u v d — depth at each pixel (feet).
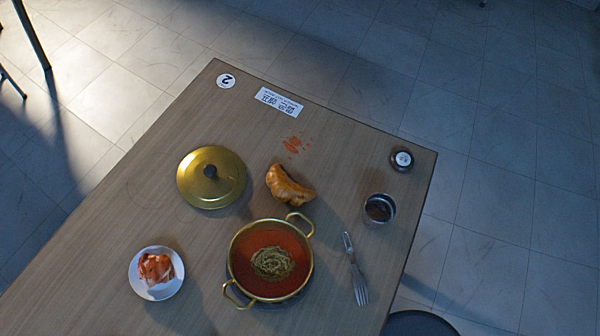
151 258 2.136
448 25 8.721
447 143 6.151
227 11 8.305
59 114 5.652
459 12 9.171
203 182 2.749
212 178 2.785
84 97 6.021
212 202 2.653
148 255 2.206
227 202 2.681
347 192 2.888
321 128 3.368
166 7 8.179
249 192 2.802
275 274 2.217
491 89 7.223
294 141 3.228
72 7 7.791
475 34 8.557
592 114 6.809
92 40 7.108
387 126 6.358
